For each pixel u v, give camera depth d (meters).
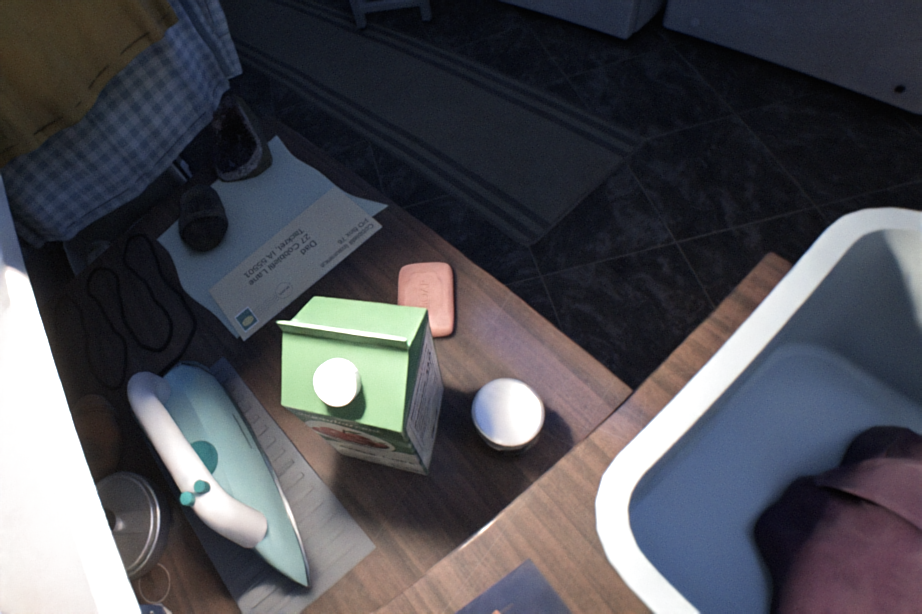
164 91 0.750
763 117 1.264
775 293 0.227
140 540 0.534
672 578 0.273
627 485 0.222
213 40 0.749
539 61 1.772
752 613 0.244
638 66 1.557
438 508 0.440
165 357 0.683
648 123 1.440
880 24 0.977
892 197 1.001
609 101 1.546
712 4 1.337
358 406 0.328
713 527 0.275
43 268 1.231
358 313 0.357
